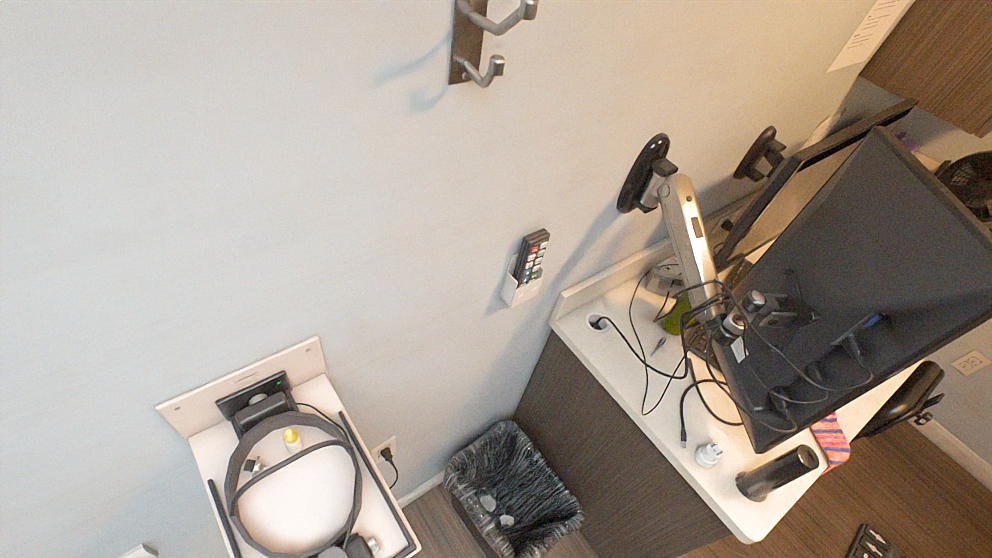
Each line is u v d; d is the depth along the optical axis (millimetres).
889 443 2203
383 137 529
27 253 399
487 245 820
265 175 477
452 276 825
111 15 323
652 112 828
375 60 459
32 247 398
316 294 649
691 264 865
